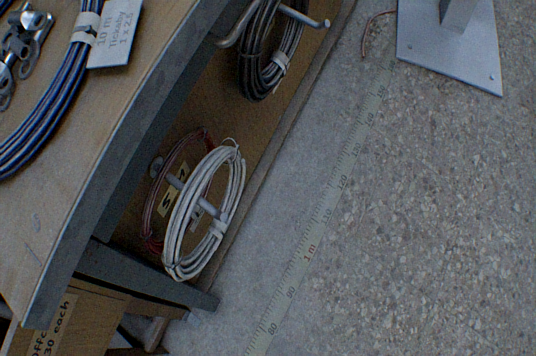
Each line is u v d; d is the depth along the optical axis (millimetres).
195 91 485
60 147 225
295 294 1017
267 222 1075
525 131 1075
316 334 984
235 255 1058
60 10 261
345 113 1142
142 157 358
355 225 1051
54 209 214
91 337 534
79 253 236
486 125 1093
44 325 221
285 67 643
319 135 1130
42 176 221
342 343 971
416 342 949
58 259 215
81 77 227
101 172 228
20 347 363
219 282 1042
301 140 1130
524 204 1011
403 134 1109
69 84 218
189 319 1019
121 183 340
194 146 554
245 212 917
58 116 220
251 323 1006
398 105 1135
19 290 202
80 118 229
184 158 539
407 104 1134
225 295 1032
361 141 1111
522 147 1061
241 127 703
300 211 1075
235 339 998
